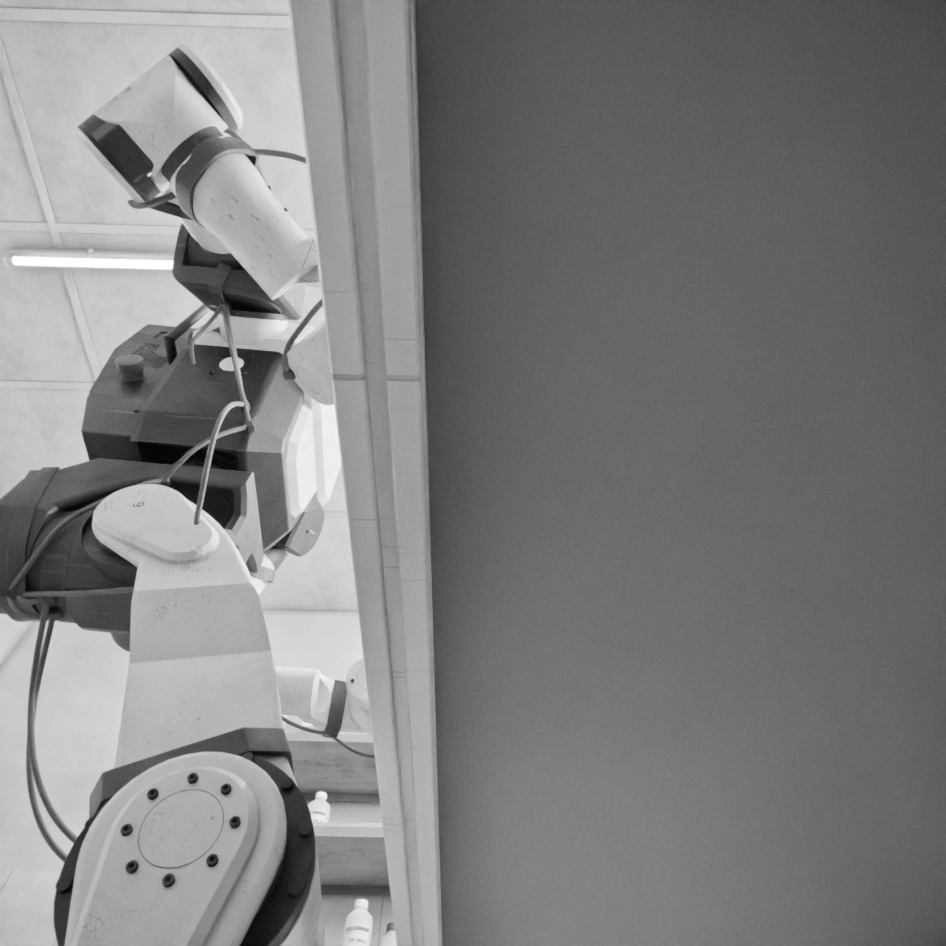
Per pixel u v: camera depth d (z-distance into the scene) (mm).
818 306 391
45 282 2359
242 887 352
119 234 2265
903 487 461
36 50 1974
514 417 433
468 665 566
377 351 368
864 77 327
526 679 576
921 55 322
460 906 807
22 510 644
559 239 371
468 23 316
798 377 416
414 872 686
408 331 349
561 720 607
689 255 375
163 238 2271
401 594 455
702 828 706
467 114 337
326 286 336
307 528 1092
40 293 2381
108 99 2043
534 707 597
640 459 450
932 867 747
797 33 317
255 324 862
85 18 1925
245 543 730
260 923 359
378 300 352
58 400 2619
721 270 379
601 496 468
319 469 919
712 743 624
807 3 311
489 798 678
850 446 443
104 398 784
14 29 1945
